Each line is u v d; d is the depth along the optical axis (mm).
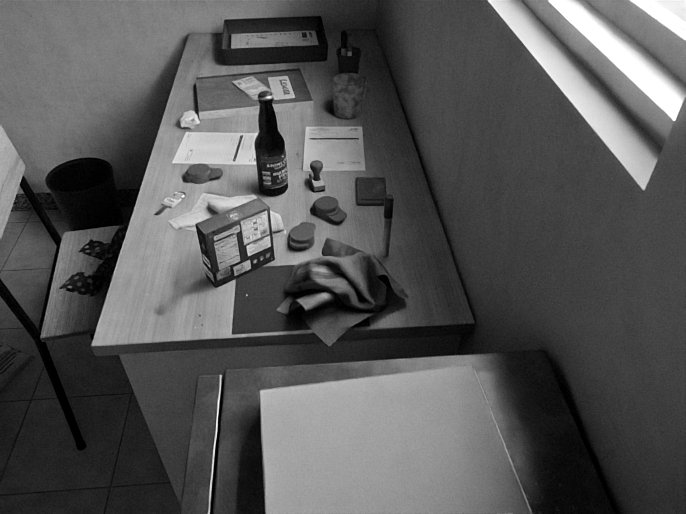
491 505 512
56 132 2216
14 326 1958
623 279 532
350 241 1154
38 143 2240
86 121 2196
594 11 740
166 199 1244
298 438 561
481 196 942
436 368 672
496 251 882
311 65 1792
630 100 592
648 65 614
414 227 1189
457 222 1098
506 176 822
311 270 984
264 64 1796
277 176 1229
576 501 554
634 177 507
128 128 2229
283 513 506
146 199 1258
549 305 698
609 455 574
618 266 539
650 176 482
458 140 1061
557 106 649
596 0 742
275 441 558
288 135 1468
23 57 2016
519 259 789
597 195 571
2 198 1292
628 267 522
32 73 2056
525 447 596
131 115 2194
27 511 1485
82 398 1743
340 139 1451
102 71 2072
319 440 559
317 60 1806
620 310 540
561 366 673
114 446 1624
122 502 1504
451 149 1114
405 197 1268
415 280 1070
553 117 660
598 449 595
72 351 1879
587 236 595
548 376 664
